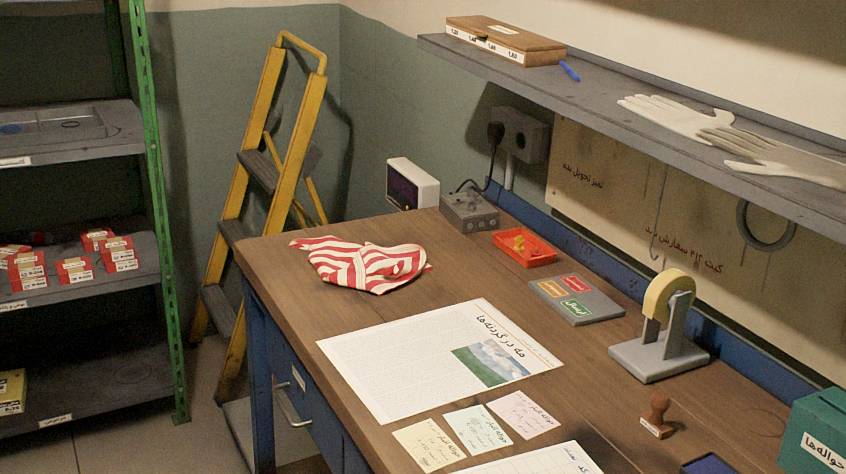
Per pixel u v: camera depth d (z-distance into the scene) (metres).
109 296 2.759
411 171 2.235
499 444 1.198
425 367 1.370
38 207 2.530
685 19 1.381
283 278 1.633
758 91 1.274
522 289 1.631
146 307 2.828
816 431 1.114
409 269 1.652
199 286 2.904
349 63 2.729
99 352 2.628
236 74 2.652
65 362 2.572
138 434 2.498
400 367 1.367
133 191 2.638
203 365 2.837
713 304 1.394
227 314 2.681
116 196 2.630
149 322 2.801
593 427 1.248
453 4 2.055
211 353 2.905
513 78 1.441
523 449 1.192
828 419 1.104
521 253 1.770
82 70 2.428
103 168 2.574
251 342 1.842
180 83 2.579
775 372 1.325
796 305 1.243
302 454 2.319
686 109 1.277
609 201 1.592
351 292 1.592
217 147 2.723
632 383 1.354
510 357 1.408
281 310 1.520
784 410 1.306
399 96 2.428
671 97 1.353
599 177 1.607
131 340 2.697
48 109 2.231
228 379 2.600
